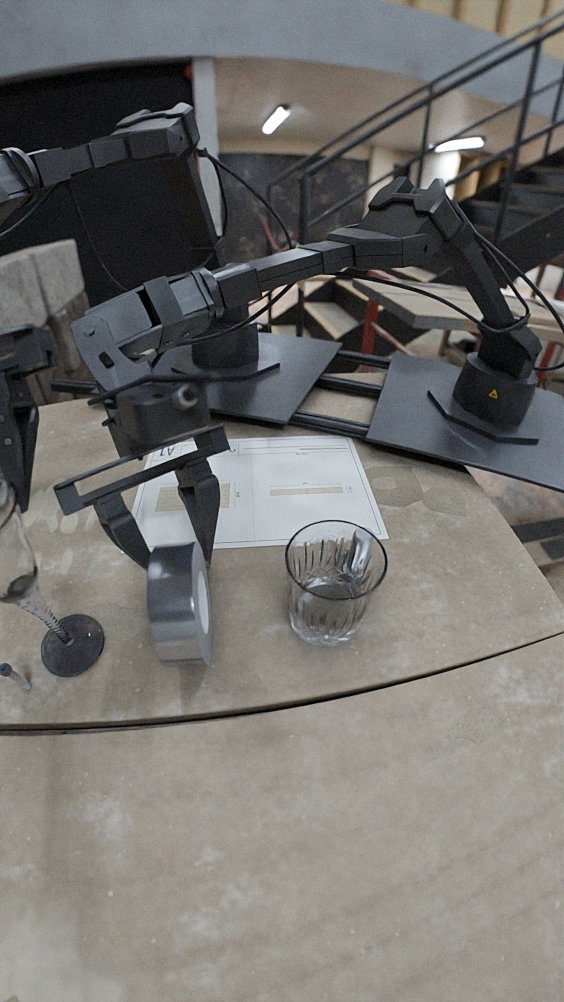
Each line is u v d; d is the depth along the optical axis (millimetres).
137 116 289
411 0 1449
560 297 1670
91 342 243
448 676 302
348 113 2966
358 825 223
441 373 683
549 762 243
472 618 342
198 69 1665
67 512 250
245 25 1472
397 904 184
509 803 225
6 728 265
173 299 258
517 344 453
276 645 324
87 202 2286
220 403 564
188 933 170
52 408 625
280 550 399
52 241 2430
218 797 235
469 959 154
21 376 206
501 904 176
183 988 145
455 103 2226
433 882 192
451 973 150
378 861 205
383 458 517
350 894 190
